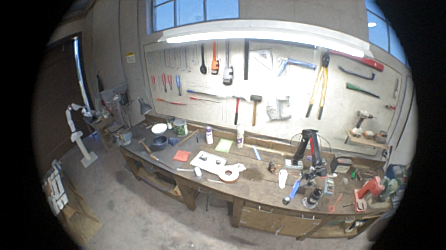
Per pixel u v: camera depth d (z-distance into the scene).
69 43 1.745
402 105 0.601
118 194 1.769
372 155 1.005
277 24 0.548
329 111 1.082
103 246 0.874
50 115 1.710
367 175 0.949
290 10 0.837
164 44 1.394
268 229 1.235
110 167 2.264
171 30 0.757
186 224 1.518
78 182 1.713
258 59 1.111
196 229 1.464
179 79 1.529
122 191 1.838
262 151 1.469
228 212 1.632
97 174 2.037
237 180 1.156
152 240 1.237
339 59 0.844
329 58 0.865
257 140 1.519
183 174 1.213
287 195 0.985
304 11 0.793
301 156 1.134
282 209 0.910
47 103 1.546
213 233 1.424
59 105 2.008
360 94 0.872
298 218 0.959
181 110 1.771
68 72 2.084
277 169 1.238
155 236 1.299
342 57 0.823
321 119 1.149
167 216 1.593
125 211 1.531
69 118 1.775
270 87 1.216
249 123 1.480
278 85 1.179
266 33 0.585
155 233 1.338
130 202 1.690
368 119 0.912
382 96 0.743
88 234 0.907
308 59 0.968
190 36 0.731
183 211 1.688
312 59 0.953
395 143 0.791
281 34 0.561
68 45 1.740
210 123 1.683
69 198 1.285
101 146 2.817
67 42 1.656
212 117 1.628
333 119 1.095
